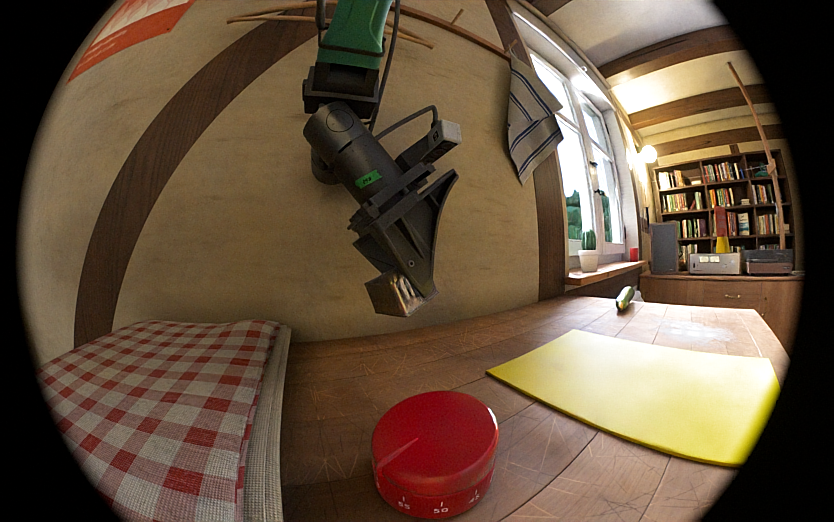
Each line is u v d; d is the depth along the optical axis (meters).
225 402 0.090
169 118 0.199
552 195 0.562
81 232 0.113
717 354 0.082
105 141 0.127
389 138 0.365
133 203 0.182
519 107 0.428
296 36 0.283
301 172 0.306
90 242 0.129
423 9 0.405
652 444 0.055
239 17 0.189
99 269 0.142
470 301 0.430
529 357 0.230
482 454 0.070
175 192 0.221
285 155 0.295
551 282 0.550
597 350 0.210
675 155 1.373
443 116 0.413
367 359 0.258
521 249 0.496
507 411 0.145
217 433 0.064
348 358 0.258
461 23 0.459
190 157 0.228
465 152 0.433
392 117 0.367
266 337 0.203
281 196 0.295
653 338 0.193
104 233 0.149
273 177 0.289
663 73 0.707
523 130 0.516
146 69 0.144
